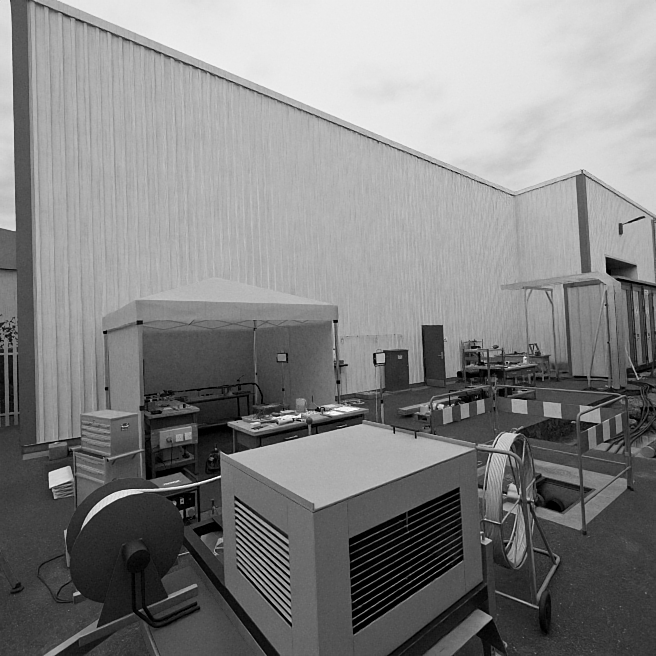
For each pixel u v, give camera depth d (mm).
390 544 1432
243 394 7516
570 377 13582
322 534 1124
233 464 1562
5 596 2696
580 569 2721
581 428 8173
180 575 1948
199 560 1924
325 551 1128
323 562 1122
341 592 1157
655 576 2610
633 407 9187
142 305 4526
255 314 5429
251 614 1451
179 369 7633
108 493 1846
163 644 1502
